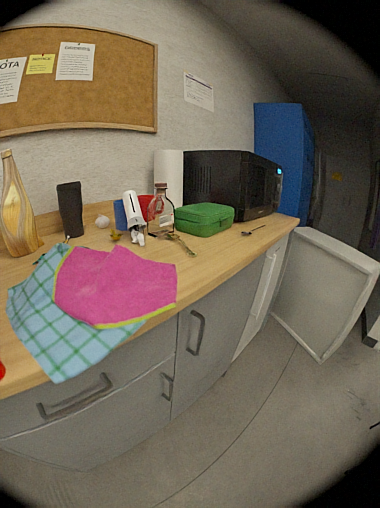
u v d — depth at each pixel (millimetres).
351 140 1781
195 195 828
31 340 200
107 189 731
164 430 707
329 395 675
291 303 1271
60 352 192
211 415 774
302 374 896
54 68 353
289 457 422
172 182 741
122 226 614
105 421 335
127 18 351
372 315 939
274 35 609
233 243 523
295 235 1183
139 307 272
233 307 575
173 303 279
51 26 204
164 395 463
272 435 584
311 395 732
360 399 516
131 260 331
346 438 335
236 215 707
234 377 989
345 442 314
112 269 297
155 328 329
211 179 737
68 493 281
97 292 256
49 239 568
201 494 350
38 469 353
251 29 640
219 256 444
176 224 604
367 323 989
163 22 448
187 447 611
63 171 584
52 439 235
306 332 1105
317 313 1016
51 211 608
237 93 1032
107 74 491
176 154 695
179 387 538
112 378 297
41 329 217
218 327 546
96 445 355
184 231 593
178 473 475
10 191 368
